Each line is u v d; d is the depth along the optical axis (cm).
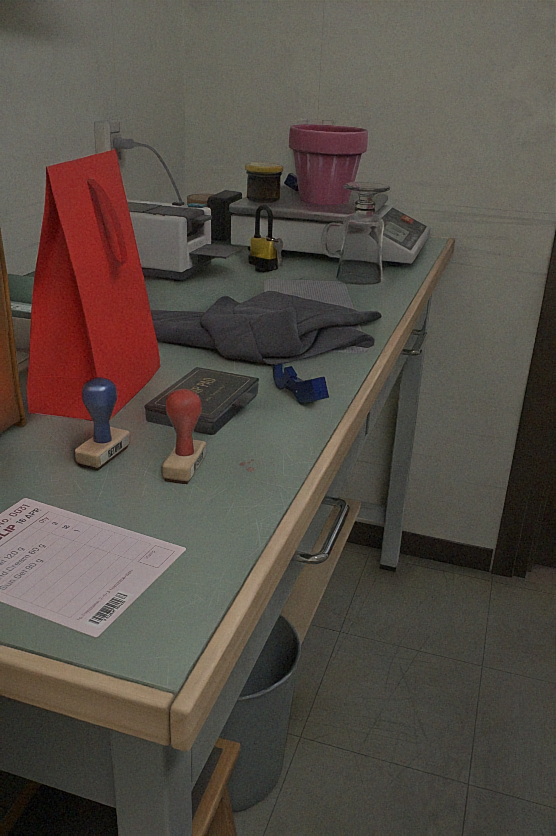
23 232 119.3
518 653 161.9
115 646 45.6
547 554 187.7
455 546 187.5
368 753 137.0
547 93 143.5
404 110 152.4
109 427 65.6
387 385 119.1
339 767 134.0
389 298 115.0
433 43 146.1
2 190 112.9
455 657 160.1
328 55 152.7
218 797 100.8
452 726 143.3
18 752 54.2
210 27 157.5
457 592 179.9
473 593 179.8
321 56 153.2
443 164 154.2
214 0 155.1
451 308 165.3
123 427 72.2
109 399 63.4
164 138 159.2
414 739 140.2
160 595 50.1
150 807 50.4
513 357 165.4
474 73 146.0
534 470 174.0
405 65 149.1
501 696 150.6
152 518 58.3
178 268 117.4
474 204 155.4
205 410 72.1
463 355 168.7
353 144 131.3
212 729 57.7
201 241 122.3
